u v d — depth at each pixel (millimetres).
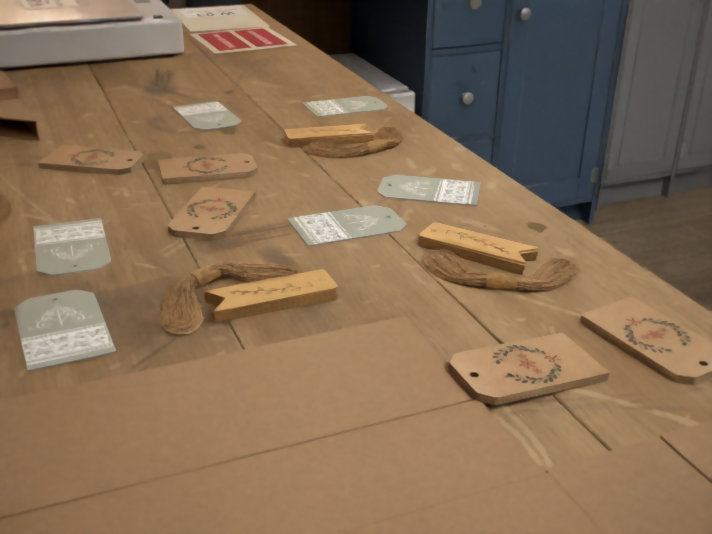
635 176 2922
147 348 565
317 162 861
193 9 1468
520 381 524
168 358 555
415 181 816
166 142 905
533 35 2436
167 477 452
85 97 1037
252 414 499
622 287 645
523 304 621
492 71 2429
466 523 426
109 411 500
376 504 437
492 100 2471
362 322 597
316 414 500
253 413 500
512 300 626
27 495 439
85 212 749
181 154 875
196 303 611
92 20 1145
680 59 2771
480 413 503
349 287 640
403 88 2411
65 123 953
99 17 1148
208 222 720
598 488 449
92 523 423
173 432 484
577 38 2496
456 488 448
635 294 636
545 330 591
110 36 1155
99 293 627
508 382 522
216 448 472
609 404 518
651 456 472
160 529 420
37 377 535
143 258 675
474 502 439
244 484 448
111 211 751
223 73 1137
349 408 505
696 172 3058
